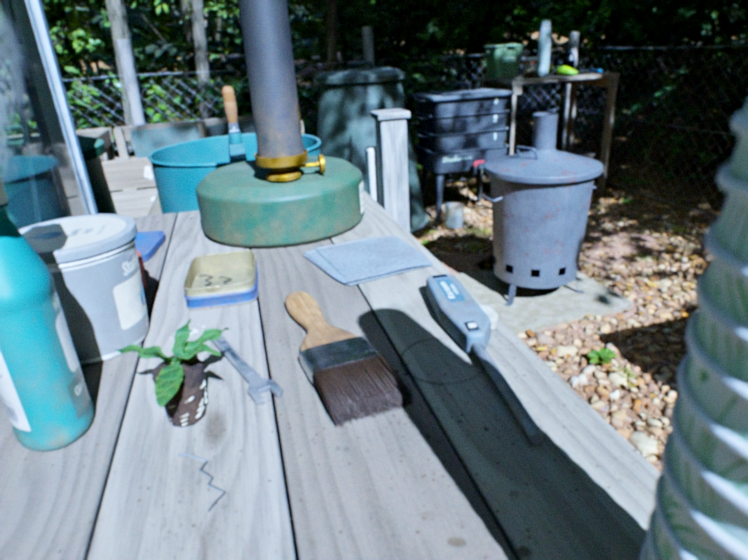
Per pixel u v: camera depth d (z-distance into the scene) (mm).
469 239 3109
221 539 302
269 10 638
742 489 145
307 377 446
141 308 511
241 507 323
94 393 441
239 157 1079
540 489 324
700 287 157
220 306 576
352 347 455
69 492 341
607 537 290
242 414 405
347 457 357
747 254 133
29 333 344
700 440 158
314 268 666
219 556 292
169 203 1154
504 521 304
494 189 2193
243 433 385
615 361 1875
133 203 2631
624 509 307
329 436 377
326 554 290
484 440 365
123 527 313
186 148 1353
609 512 305
